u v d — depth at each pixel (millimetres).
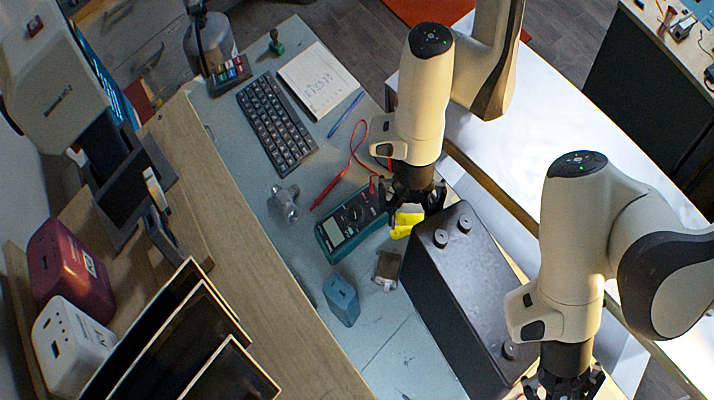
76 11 779
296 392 302
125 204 282
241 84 845
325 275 761
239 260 320
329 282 676
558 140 1078
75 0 772
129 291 280
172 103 347
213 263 309
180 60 1308
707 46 1477
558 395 563
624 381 1560
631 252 380
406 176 668
